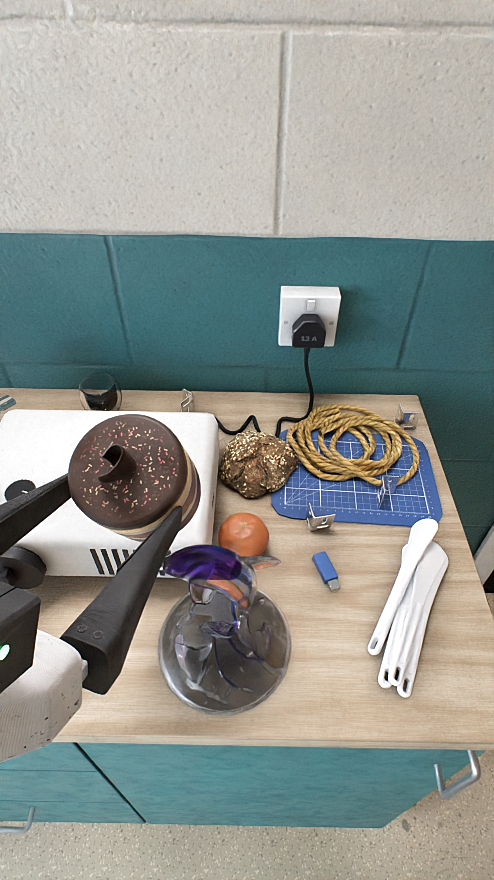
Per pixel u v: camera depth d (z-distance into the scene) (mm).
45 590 609
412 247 693
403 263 710
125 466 333
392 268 716
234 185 639
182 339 807
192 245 696
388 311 765
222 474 721
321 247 695
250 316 775
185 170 627
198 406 849
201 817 982
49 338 809
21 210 665
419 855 1099
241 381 867
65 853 1095
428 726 508
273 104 576
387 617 573
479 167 620
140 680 537
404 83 560
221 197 650
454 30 527
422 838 1120
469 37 530
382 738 501
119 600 258
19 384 879
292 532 672
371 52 541
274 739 501
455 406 901
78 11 520
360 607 598
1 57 548
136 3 515
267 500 709
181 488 346
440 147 605
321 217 666
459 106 575
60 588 611
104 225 678
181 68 553
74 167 627
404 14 518
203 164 622
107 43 538
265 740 503
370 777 710
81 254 707
